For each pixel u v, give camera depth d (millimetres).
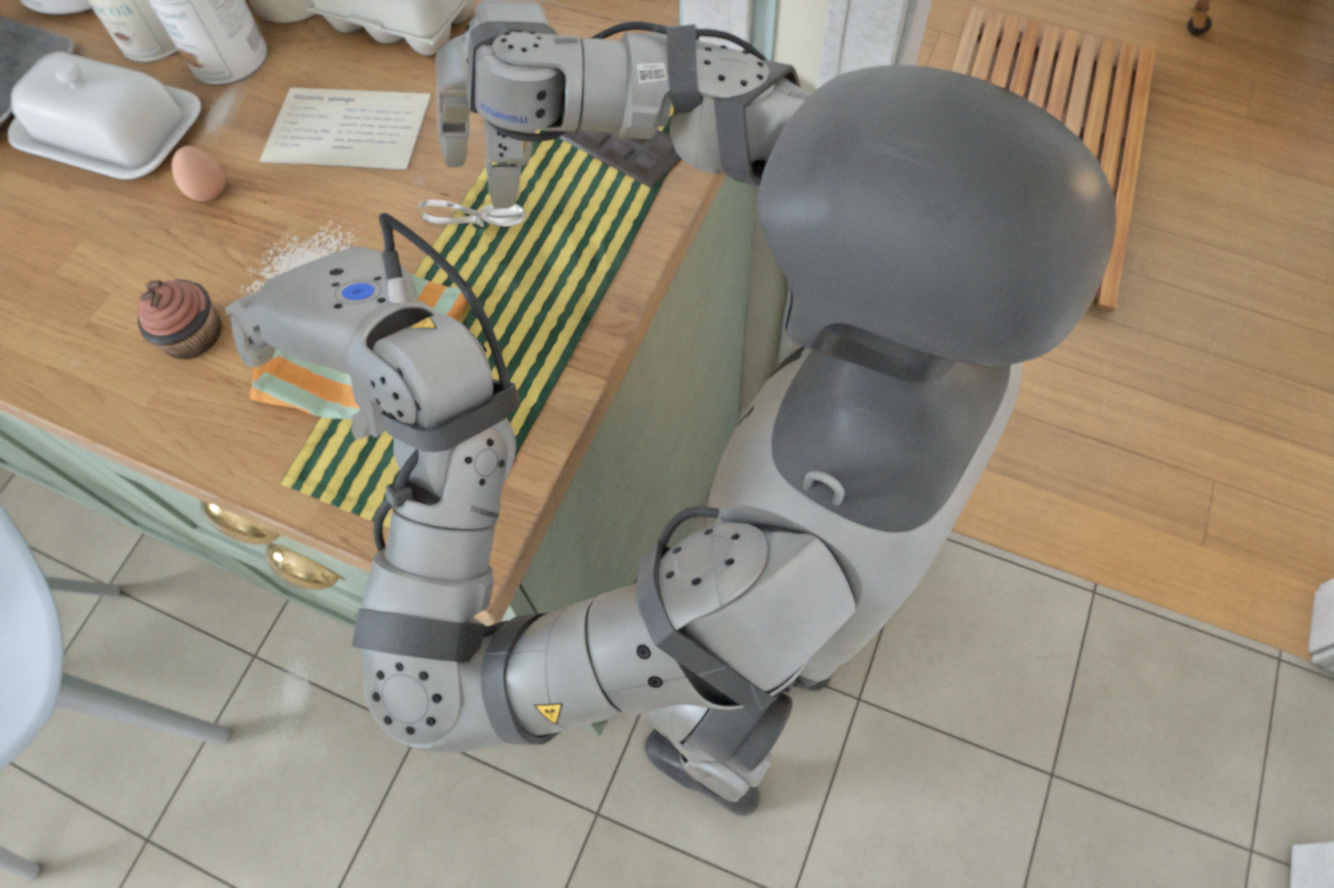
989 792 1455
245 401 755
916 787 1461
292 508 712
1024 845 1418
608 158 856
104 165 864
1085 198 325
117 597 1629
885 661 1552
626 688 467
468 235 825
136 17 894
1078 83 2089
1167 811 1433
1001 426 518
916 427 455
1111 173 1967
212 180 825
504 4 596
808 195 341
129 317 796
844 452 470
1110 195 340
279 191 856
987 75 2156
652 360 874
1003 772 1468
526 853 1430
